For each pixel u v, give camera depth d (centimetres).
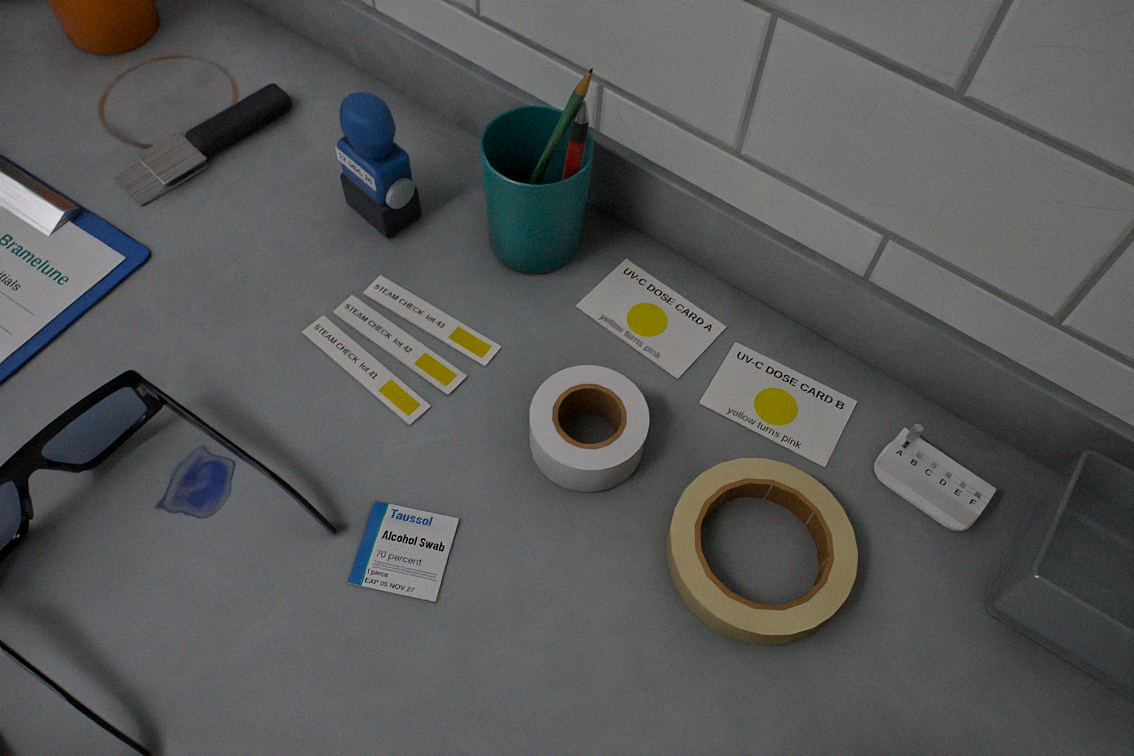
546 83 61.7
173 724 47.0
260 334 59.6
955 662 50.1
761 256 59.1
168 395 51.6
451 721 47.6
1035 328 50.8
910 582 52.4
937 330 54.3
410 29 66.6
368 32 68.7
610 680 48.9
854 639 50.6
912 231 51.4
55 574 50.8
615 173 62.4
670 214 61.8
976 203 47.6
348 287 61.8
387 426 56.4
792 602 49.5
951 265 51.4
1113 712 49.0
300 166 67.3
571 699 48.4
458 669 49.0
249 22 75.4
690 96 54.6
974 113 44.2
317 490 54.0
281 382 57.7
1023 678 49.8
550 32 58.2
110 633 49.3
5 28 73.9
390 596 50.9
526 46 60.4
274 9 74.5
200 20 75.3
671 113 56.5
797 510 53.8
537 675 48.9
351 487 54.2
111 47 72.0
